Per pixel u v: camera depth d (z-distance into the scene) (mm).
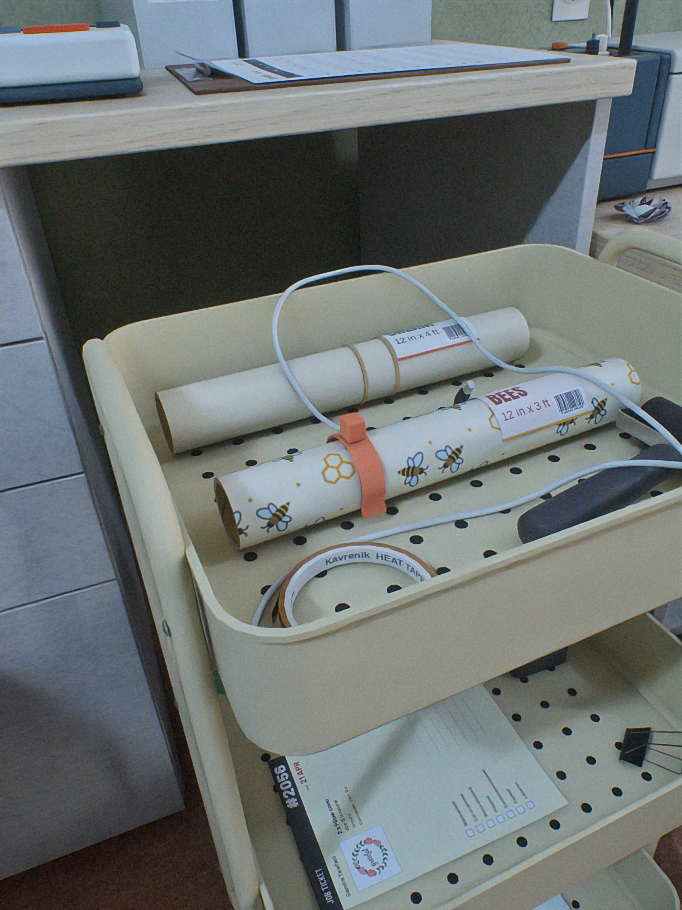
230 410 506
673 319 532
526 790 599
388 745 640
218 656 328
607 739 639
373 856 559
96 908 907
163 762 872
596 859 527
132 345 525
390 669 305
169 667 609
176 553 303
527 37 1191
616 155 792
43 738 779
